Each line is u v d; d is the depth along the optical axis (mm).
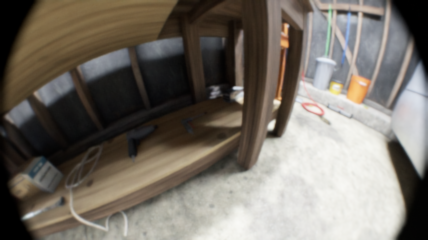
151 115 718
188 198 432
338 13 528
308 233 206
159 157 368
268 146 666
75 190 183
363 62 576
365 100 688
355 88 680
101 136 522
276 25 193
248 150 460
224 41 832
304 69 1521
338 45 807
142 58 570
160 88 750
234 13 479
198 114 620
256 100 323
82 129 454
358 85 627
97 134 494
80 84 327
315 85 1187
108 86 500
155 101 769
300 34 331
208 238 277
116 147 415
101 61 403
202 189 472
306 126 781
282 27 757
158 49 603
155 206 385
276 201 369
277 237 238
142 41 389
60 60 117
